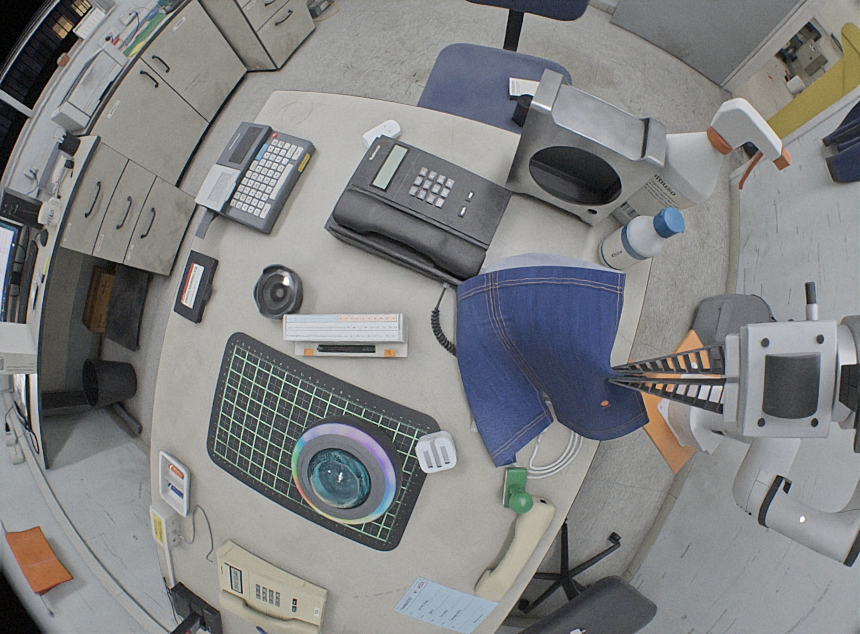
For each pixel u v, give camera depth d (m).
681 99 1.252
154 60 0.604
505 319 0.334
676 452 0.500
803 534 0.135
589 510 1.089
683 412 0.452
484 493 0.389
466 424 0.396
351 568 0.376
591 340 0.254
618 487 1.097
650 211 0.351
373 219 0.339
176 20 0.556
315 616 0.339
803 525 0.141
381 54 1.253
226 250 0.414
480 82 0.743
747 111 0.151
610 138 0.252
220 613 0.354
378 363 0.402
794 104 0.715
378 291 0.409
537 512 0.356
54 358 0.672
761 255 0.945
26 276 0.389
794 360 0.106
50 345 0.640
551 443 0.394
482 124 0.430
